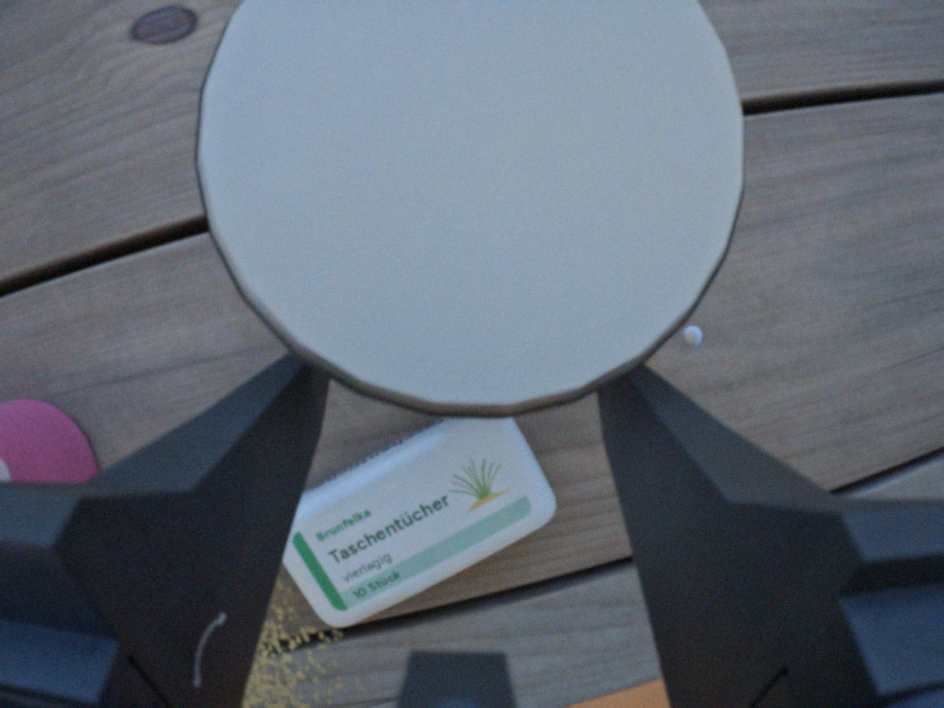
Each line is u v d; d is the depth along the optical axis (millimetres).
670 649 92
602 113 86
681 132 87
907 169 244
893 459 255
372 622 257
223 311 231
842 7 236
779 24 235
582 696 254
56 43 216
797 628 58
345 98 83
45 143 220
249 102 83
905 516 52
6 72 216
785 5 234
